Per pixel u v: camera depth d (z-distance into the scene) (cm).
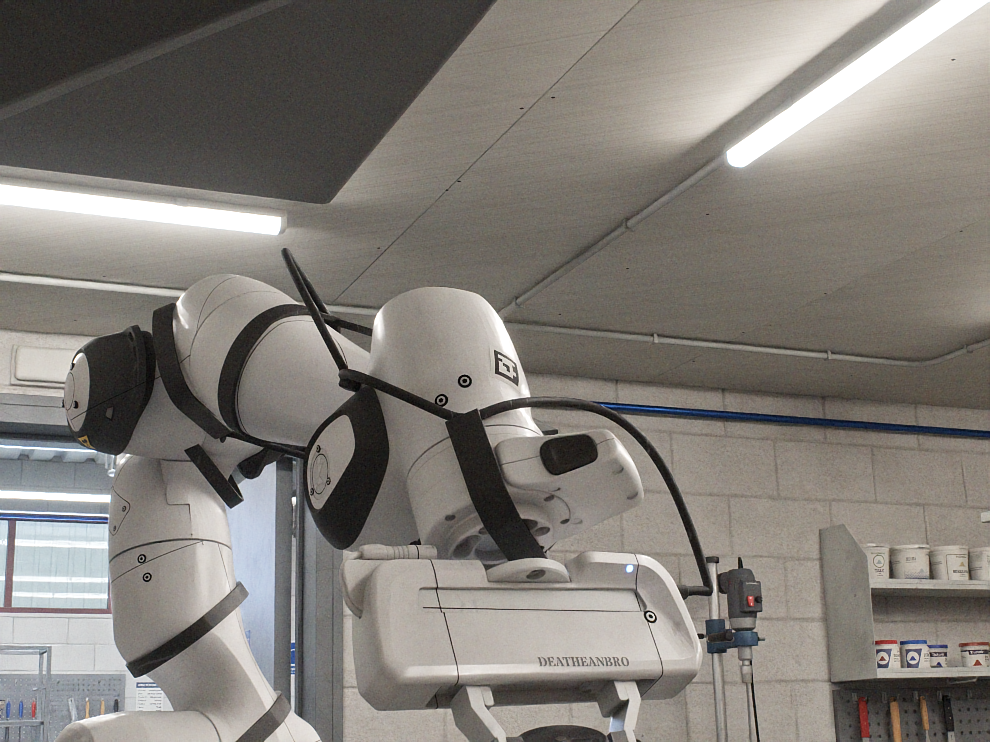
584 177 286.8
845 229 320.3
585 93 249.1
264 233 313.5
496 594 76.2
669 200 293.8
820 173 287.6
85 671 1056.8
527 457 78.9
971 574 476.0
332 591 396.5
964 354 431.8
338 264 335.3
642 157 277.5
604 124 262.0
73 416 118.8
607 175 286.1
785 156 278.6
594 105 254.0
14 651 806.0
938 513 489.6
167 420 119.1
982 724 472.5
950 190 298.2
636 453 447.6
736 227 317.4
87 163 24.3
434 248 326.2
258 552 435.4
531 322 386.5
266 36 20.1
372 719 393.2
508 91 247.5
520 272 344.7
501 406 80.8
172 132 23.2
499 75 241.4
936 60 239.4
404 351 85.1
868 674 438.4
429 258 332.9
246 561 449.3
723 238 324.3
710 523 452.0
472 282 351.3
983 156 280.6
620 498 81.2
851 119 262.2
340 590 397.4
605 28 226.1
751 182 291.5
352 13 19.5
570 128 263.4
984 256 341.2
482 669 72.3
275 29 19.9
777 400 474.2
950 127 266.6
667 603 80.3
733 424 464.8
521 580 77.1
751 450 465.1
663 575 81.1
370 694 71.3
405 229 313.4
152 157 24.2
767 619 452.1
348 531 87.7
